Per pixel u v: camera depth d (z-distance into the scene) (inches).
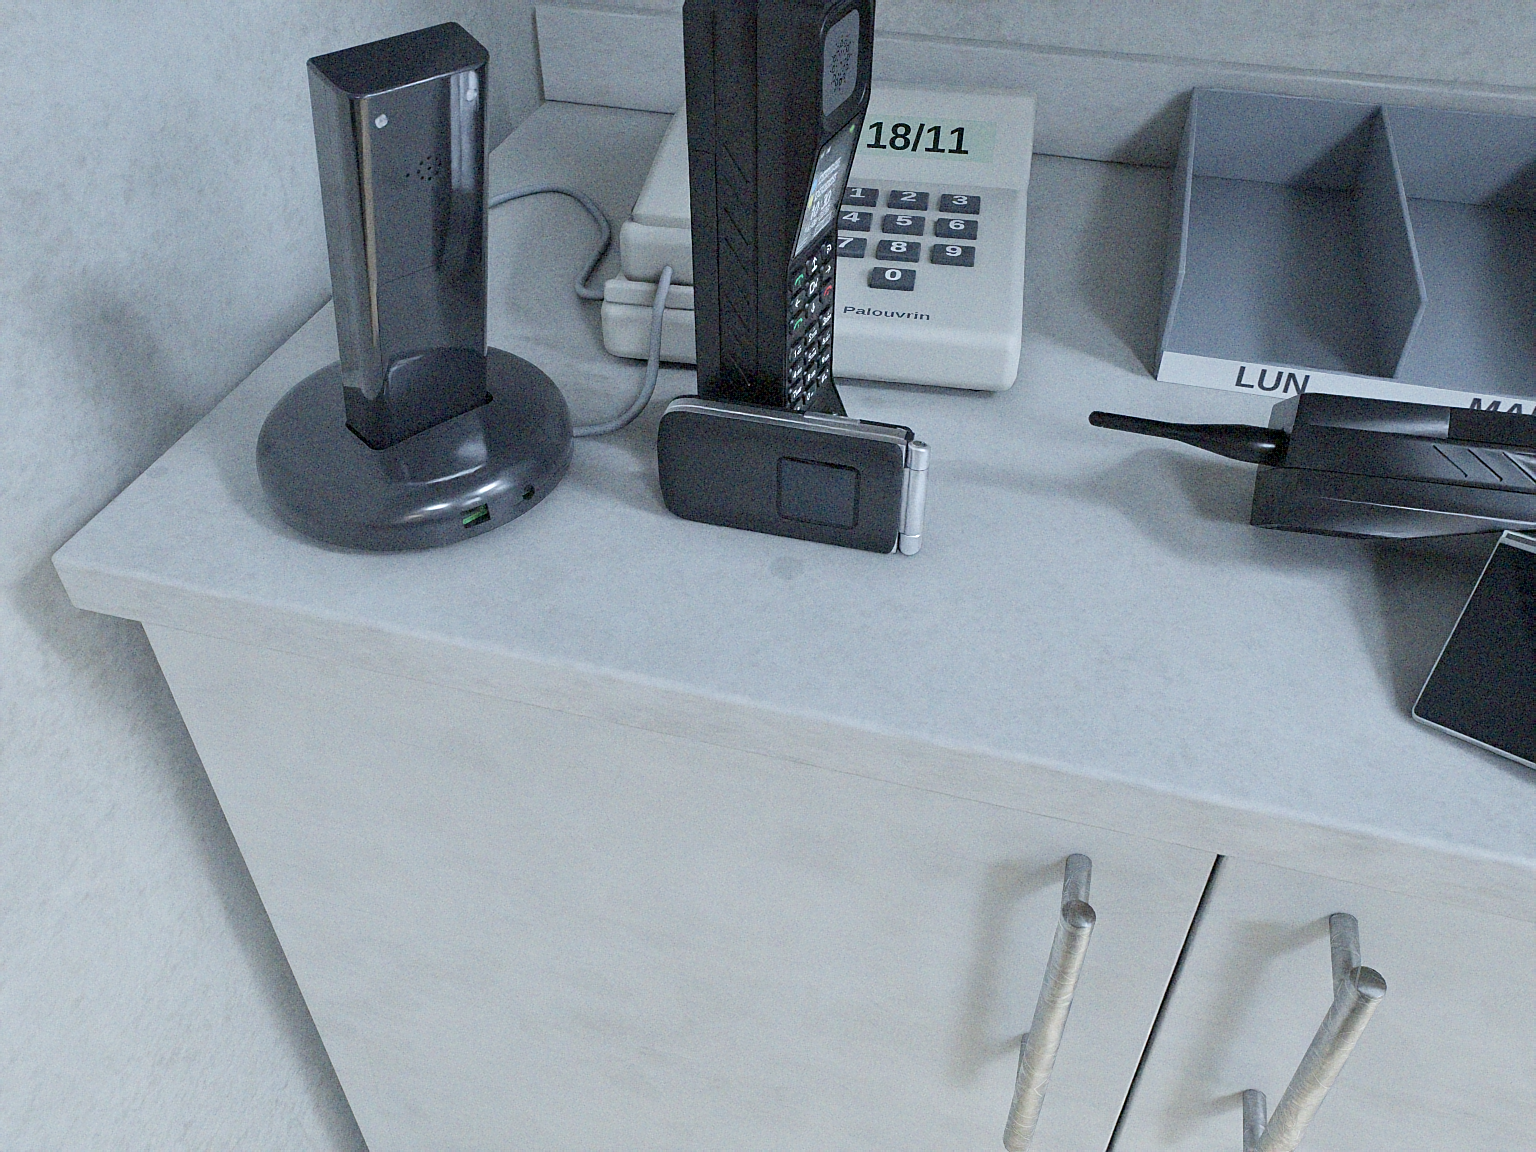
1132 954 19.99
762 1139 27.53
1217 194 28.73
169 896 26.29
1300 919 18.42
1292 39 28.33
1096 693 17.34
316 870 25.43
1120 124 29.77
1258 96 28.05
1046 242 27.34
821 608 18.62
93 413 21.83
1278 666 17.72
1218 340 23.98
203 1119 29.02
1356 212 27.88
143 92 21.65
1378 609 18.60
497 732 20.88
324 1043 30.65
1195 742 16.67
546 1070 28.30
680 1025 25.37
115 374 22.17
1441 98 27.63
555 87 33.06
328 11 26.16
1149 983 20.34
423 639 18.29
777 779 19.67
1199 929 19.19
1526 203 27.96
